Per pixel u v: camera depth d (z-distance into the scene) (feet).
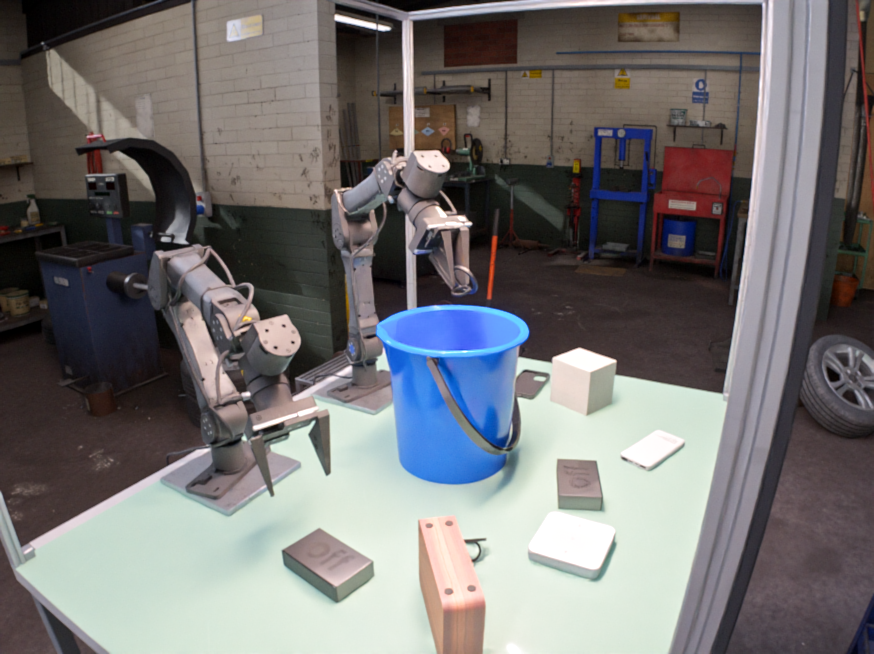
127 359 11.613
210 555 2.812
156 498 3.262
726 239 22.040
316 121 10.055
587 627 2.369
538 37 23.469
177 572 2.676
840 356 10.119
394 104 27.772
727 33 19.817
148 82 12.052
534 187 25.492
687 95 21.251
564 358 4.415
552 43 23.259
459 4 24.711
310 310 11.359
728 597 0.762
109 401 10.692
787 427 0.665
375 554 2.861
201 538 2.937
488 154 26.126
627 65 21.943
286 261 11.327
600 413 4.311
